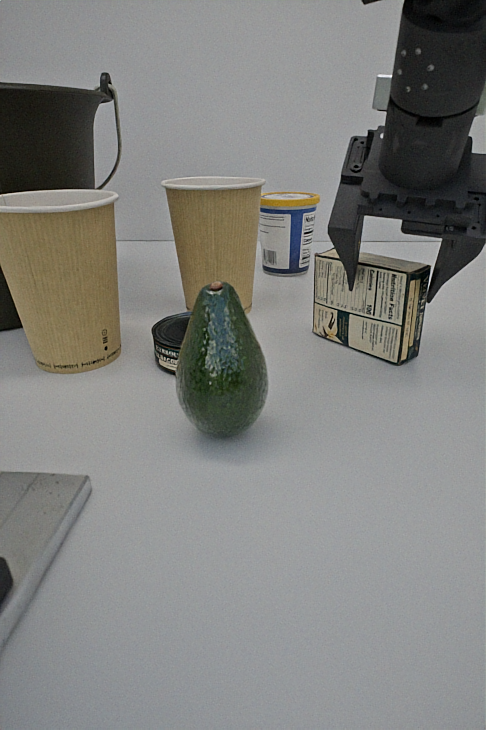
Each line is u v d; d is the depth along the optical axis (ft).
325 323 1.555
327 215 2.934
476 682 0.598
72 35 2.611
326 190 2.868
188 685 0.600
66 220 1.172
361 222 1.282
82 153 1.673
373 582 0.732
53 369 1.383
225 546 0.800
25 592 0.693
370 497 0.902
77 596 0.718
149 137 2.815
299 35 2.524
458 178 1.100
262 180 1.634
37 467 0.998
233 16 2.510
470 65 0.852
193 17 2.527
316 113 2.685
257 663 0.623
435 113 0.931
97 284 1.304
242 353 0.948
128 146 2.848
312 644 0.645
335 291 1.478
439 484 0.932
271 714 0.568
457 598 0.705
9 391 1.297
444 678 0.603
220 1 2.485
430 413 1.166
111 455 1.032
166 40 2.584
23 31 2.621
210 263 1.642
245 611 0.691
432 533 0.820
